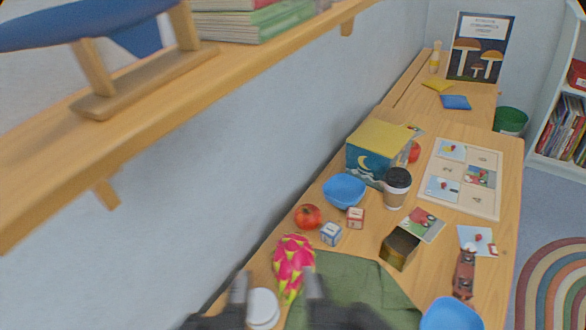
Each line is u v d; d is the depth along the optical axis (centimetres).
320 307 15.0
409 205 72.9
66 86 28.3
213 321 14.8
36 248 30.0
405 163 80.0
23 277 29.2
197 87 25.1
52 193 16.9
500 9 135.3
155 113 22.3
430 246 63.3
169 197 45.2
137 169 39.0
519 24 133.9
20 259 28.5
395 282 57.1
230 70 27.3
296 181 81.3
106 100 23.3
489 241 61.3
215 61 29.7
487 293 53.4
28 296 30.0
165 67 27.4
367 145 71.9
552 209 124.4
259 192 66.9
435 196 72.5
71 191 17.9
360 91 102.1
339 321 14.6
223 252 62.2
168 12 28.5
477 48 116.3
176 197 46.5
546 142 135.5
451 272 58.0
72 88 28.9
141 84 24.8
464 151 84.1
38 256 30.3
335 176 78.2
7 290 27.5
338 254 64.5
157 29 26.7
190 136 45.1
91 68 21.9
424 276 58.3
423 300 54.5
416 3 131.4
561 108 127.6
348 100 95.2
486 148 84.2
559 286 96.9
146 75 26.5
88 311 38.0
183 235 50.4
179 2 26.9
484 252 59.5
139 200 40.7
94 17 19.7
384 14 99.5
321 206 75.9
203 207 52.6
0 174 18.7
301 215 67.0
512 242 60.9
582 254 103.7
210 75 26.9
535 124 140.8
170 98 24.1
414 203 73.2
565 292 94.1
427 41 168.0
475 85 123.8
